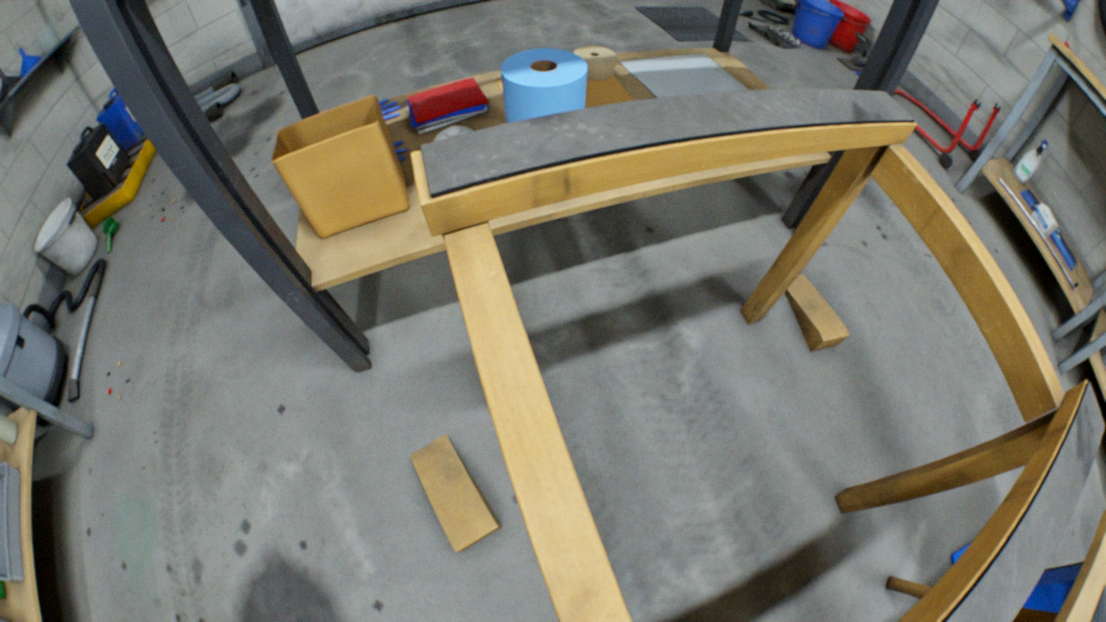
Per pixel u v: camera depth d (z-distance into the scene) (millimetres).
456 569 682
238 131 1379
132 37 198
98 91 1129
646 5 1888
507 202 330
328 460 772
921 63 1501
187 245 1069
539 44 1590
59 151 939
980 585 148
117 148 1149
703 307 953
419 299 960
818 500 730
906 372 864
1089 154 693
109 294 980
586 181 340
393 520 722
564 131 332
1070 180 856
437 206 307
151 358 867
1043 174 1013
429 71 1488
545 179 323
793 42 1770
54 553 512
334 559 675
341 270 661
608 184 352
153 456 733
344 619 617
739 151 365
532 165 310
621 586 670
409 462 779
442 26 1732
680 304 956
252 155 1278
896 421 803
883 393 840
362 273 672
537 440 256
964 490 698
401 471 769
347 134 544
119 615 500
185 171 340
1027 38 780
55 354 753
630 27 1708
